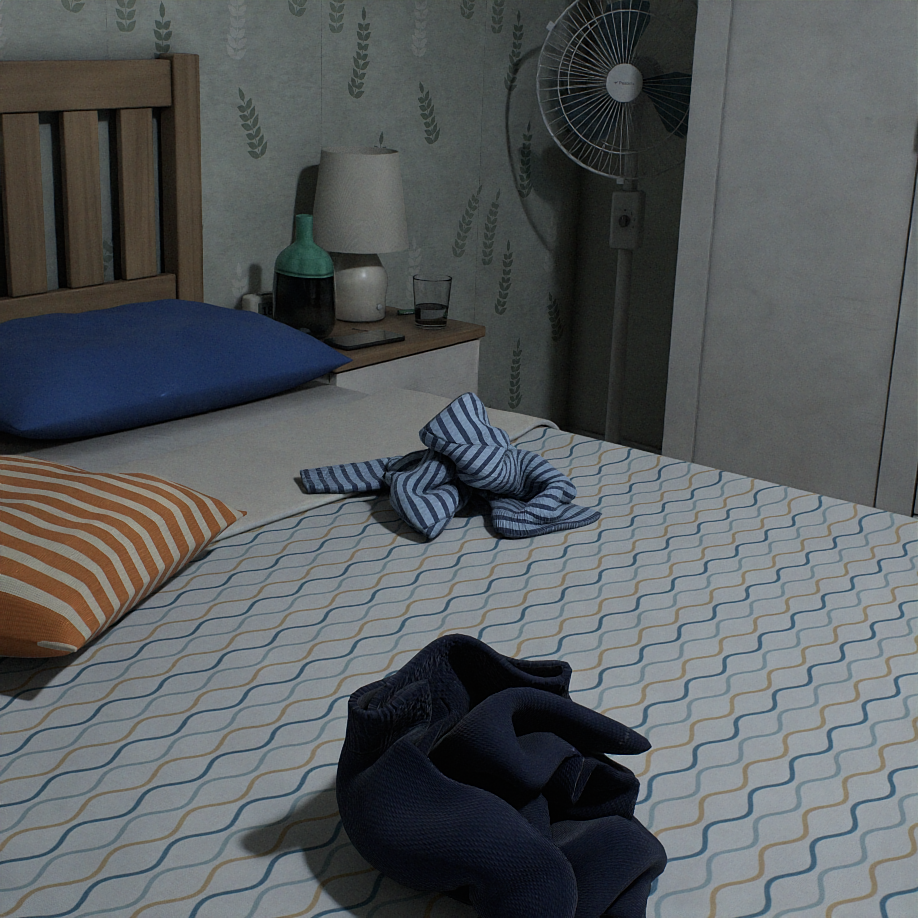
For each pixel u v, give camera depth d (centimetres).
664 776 129.2
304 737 133.5
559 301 384.6
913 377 272.1
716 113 285.7
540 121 361.7
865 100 267.8
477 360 300.6
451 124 335.9
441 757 113.7
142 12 263.7
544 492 187.6
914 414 273.5
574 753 112.2
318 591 165.7
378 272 296.5
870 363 277.6
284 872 113.2
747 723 139.2
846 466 285.0
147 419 223.6
